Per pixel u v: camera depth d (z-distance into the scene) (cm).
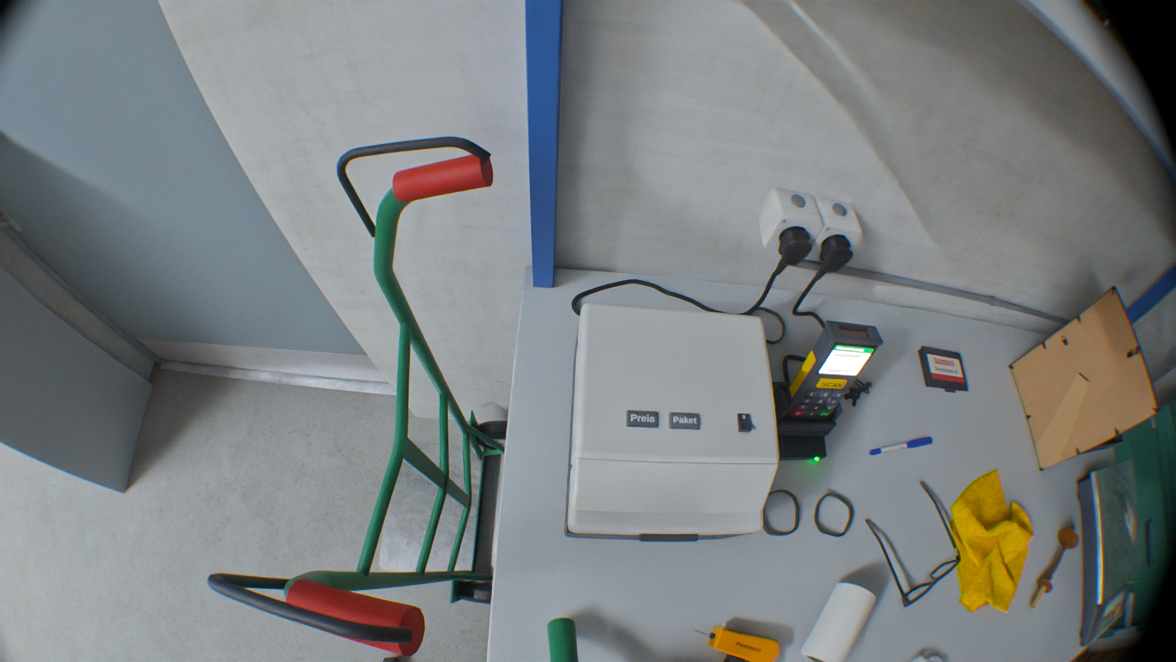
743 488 41.0
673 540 41.8
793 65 35.9
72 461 99.2
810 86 37.6
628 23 35.0
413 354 103.7
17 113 35.4
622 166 51.8
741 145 46.6
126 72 40.1
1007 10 19.9
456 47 38.1
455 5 33.7
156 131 52.6
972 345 66.0
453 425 146.8
